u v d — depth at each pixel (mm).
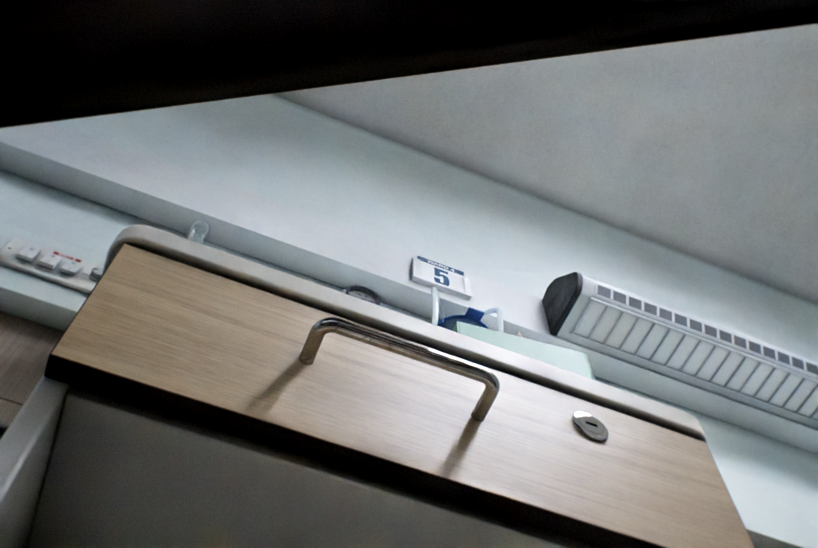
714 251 2694
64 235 1465
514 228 2309
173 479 492
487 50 324
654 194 2602
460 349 620
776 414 1830
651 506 553
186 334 516
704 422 1794
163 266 568
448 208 2247
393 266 1719
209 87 332
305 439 483
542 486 526
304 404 503
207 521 508
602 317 1714
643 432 628
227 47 361
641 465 589
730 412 1818
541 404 606
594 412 625
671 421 651
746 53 2395
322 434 487
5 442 418
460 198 2342
